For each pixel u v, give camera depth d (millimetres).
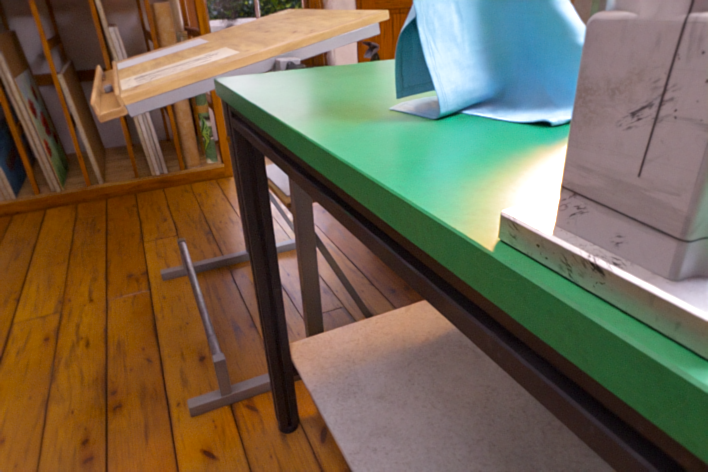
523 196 311
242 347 1509
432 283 333
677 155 173
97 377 1414
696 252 182
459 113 528
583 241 218
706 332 167
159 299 1775
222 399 1279
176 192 2773
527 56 515
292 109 585
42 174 2892
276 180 1296
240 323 1622
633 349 182
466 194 319
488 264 251
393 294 1740
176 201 2647
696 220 174
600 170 203
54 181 2576
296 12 1519
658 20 168
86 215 2524
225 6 3510
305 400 1299
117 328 1626
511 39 515
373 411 952
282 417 1170
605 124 196
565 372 232
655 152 180
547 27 479
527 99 535
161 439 1203
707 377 163
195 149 2856
